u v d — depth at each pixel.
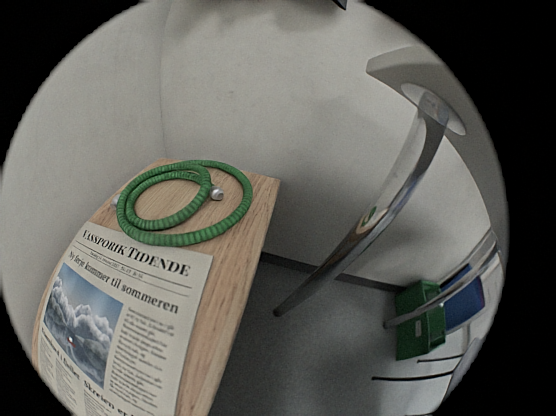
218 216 0.247
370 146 0.266
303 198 0.435
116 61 0.089
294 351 0.472
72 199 0.169
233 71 0.223
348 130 0.262
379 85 0.150
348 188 0.367
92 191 0.218
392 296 0.636
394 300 0.618
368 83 0.160
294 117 0.282
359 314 0.575
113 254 0.170
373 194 0.349
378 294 0.645
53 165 0.098
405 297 0.540
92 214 0.234
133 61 0.127
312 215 0.469
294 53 0.165
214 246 0.211
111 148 0.228
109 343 0.097
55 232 0.136
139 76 0.176
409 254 0.441
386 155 0.262
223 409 0.294
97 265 0.153
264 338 0.502
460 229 0.238
